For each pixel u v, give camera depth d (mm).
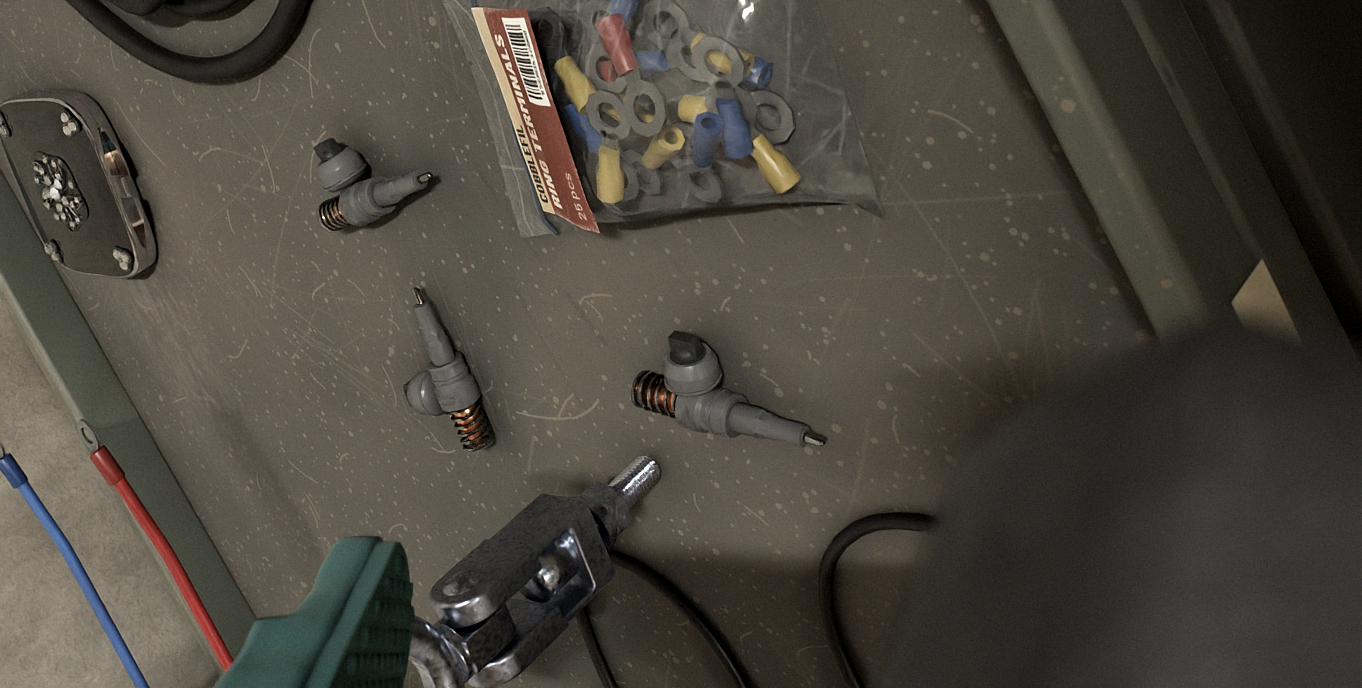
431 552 462
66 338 566
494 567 326
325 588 216
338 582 217
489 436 406
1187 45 247
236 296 479
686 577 378
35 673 582
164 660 614
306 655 193
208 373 516
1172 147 234
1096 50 228
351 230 418
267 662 192
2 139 530
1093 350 267
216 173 456
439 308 404
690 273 331
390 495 465
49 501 605
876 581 331
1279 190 256
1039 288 270
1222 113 248
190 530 574
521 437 403
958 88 265
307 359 465
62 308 568
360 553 227
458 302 397
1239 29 252
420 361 421
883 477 316
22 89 525
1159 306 230
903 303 293
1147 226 227
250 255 462
